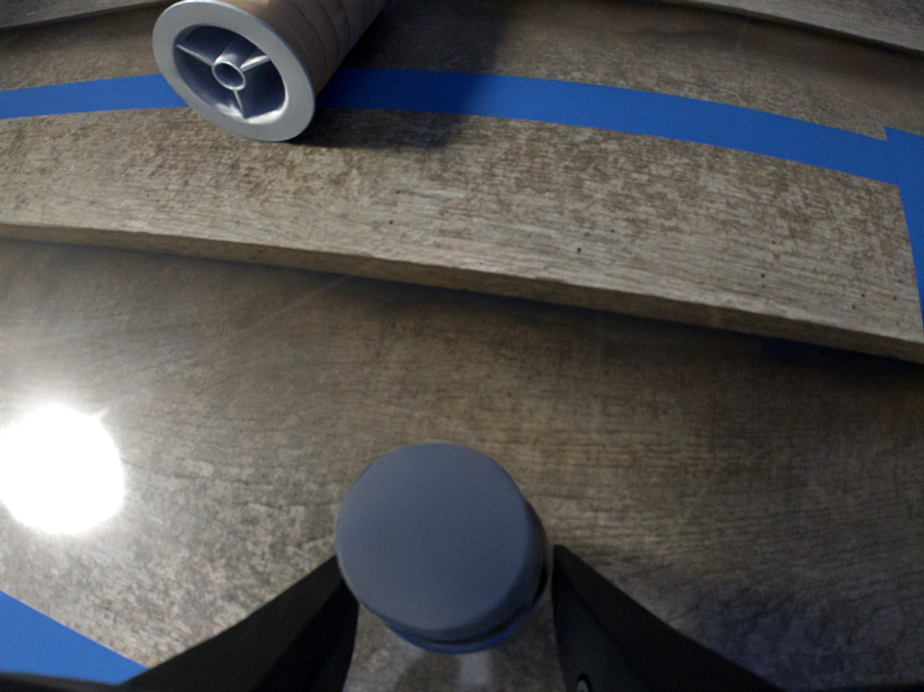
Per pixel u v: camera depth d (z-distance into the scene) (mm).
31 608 174
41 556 182
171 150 263
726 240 211
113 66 308
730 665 71
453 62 267
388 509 95
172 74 232
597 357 196
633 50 261
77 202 258
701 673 70
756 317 196
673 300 203
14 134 296
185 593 174
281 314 216
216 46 223
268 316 216
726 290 202
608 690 81
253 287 222
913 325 188
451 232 224
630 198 223
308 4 210
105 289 231
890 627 145
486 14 283
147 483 192
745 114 238
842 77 246
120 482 193
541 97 251
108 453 198
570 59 261
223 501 187
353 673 160
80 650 166
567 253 215
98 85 301
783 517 166
